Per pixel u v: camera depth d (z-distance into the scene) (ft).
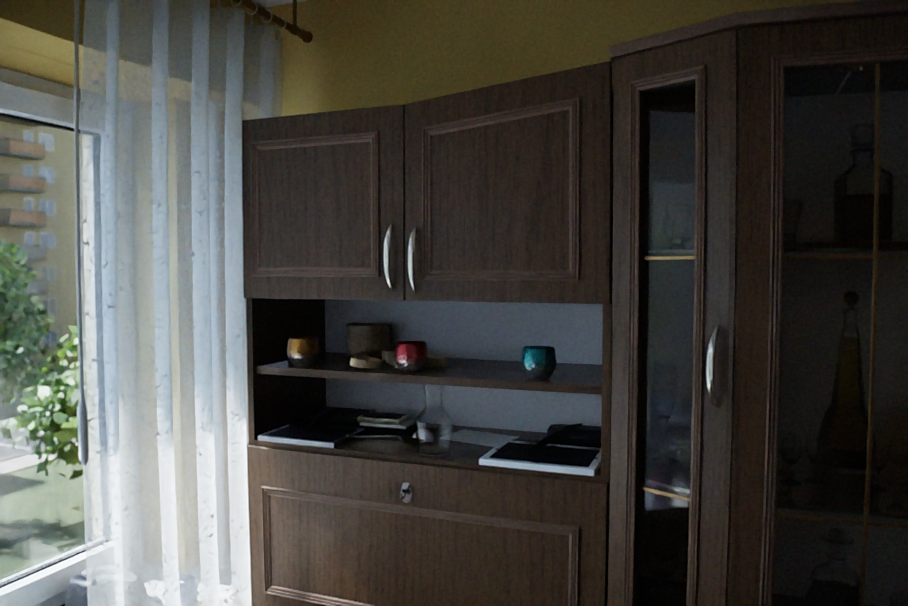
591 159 4.495
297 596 5.420
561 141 4.558
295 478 5.392
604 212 4.481
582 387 4.678
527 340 5.896
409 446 5.410
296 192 5.279
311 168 5.225
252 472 5.533
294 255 5.308
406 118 4.936
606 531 4.565
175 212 6.308
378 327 6.001
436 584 5.010
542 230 4.628
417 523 5.041
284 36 6.660
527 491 4.739
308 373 5.424
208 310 5.040
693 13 5.359
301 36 6.316
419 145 4.910
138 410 6.568
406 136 4.942
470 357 6.081
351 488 5.220
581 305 5.723
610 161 4.454
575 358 5.759
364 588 5.221
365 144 5.058
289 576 5.456
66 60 5.080
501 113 4.676
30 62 5.102
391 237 5.016
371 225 5.061
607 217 4.475
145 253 6.454
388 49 6.282
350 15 6.402
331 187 5.171
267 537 5.500
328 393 6.597
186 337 6.446
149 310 6.465
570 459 4.873
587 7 5.644
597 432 5.341
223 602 5.486
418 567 5.054
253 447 5.518
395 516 5.101
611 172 4.489
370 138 5.029
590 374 5.147
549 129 4.582
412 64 6.206
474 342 6.063
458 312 6.103
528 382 4.808
